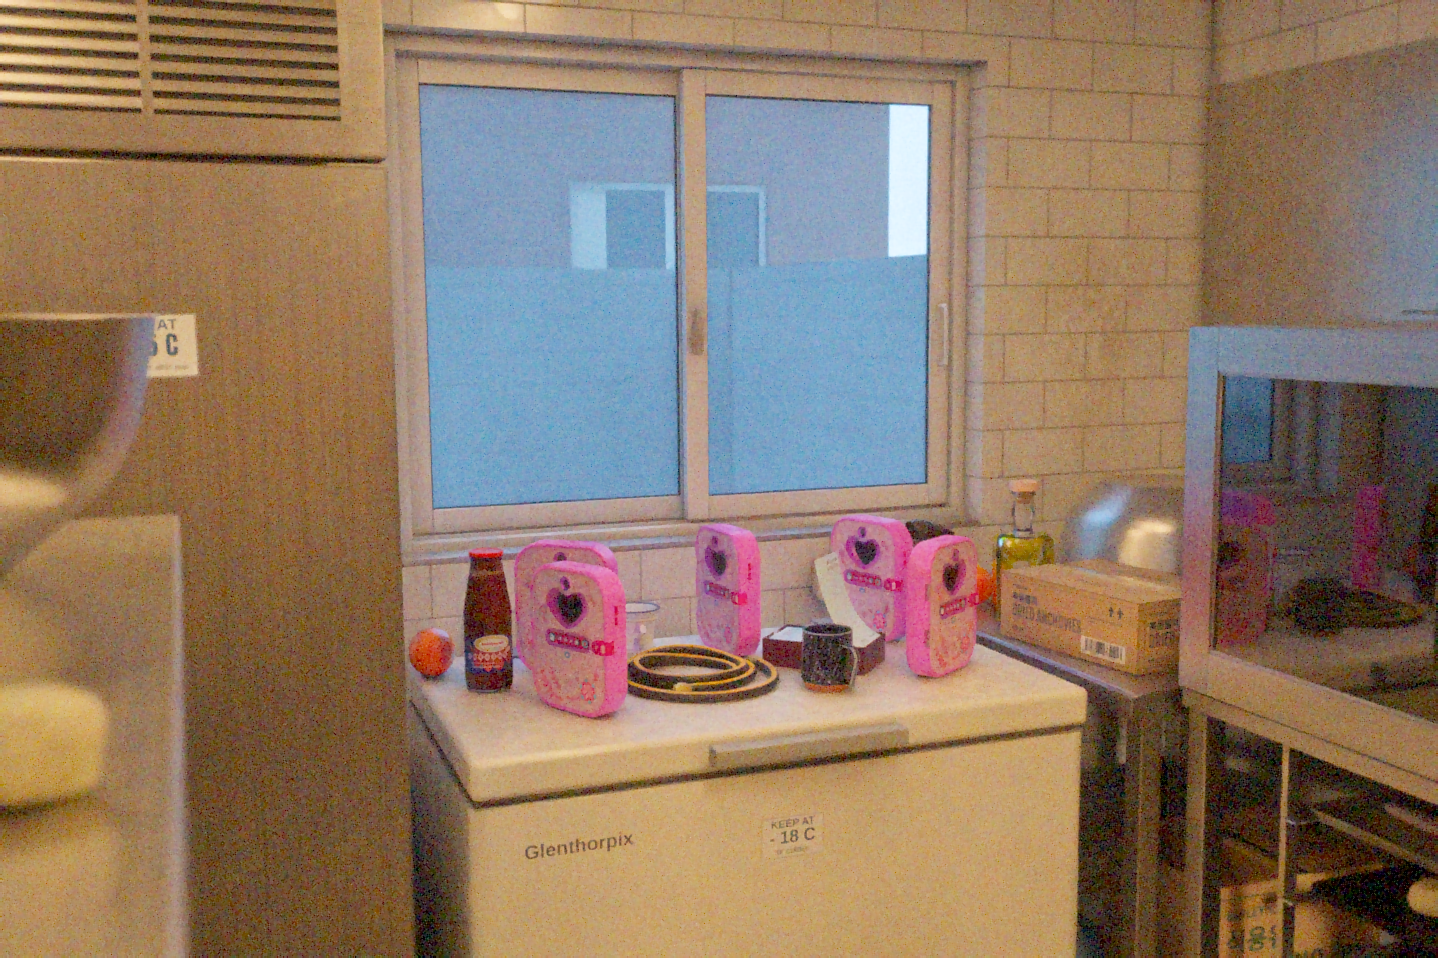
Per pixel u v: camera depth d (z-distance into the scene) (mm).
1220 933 2388
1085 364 3028
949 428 3022
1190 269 3096
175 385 1708
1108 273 3023
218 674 1762
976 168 2927
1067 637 2444
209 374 1720
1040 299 2971
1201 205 3087
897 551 2496
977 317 2951
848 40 2754
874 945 2152
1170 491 2720
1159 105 3021
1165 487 2729
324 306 1758
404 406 2600
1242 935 2404
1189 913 2235
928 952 2188
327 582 1797
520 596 2342
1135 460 3100
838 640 2207
